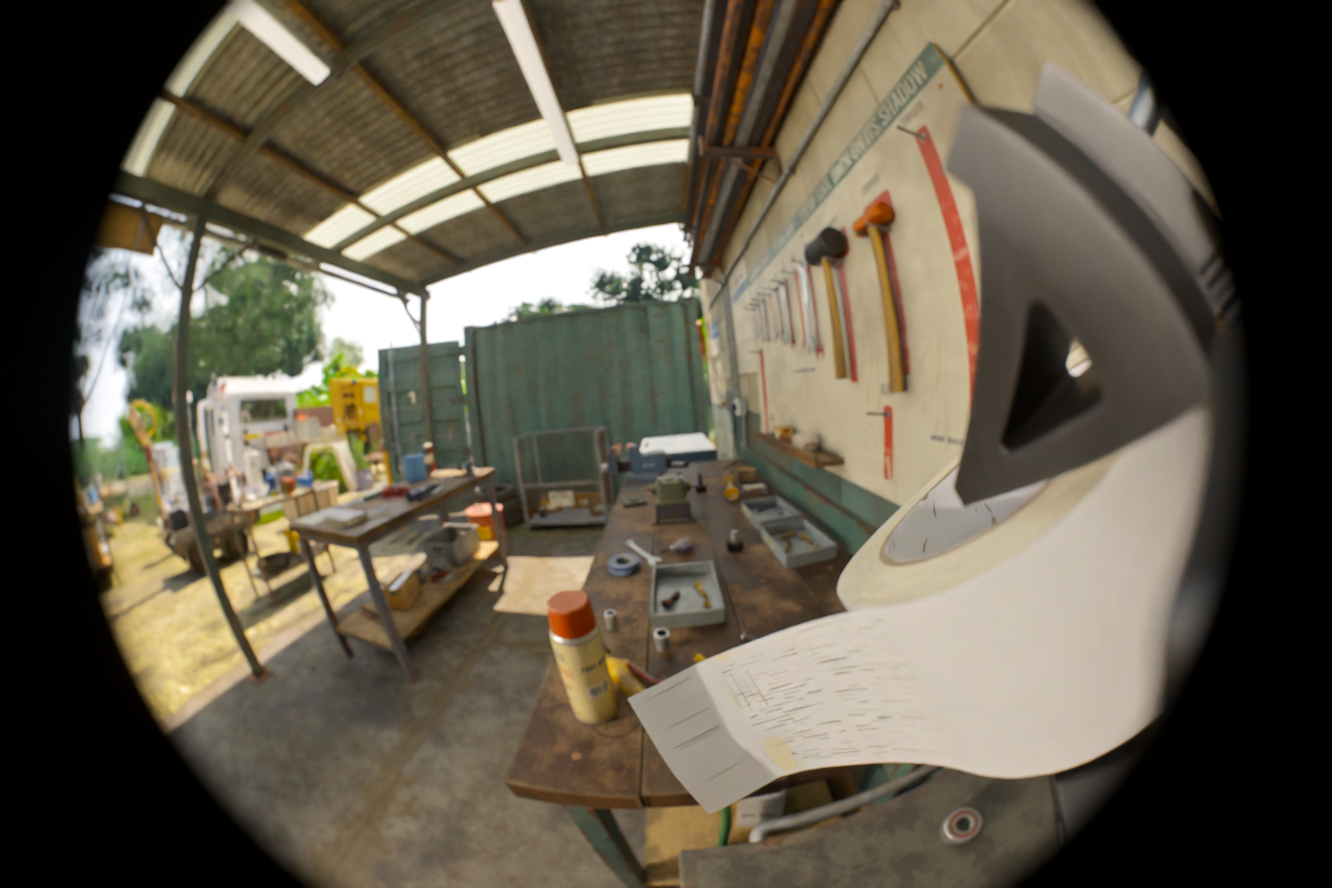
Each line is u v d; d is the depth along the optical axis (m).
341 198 1.377
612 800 0.236
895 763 0.403
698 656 0.480
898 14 0.236
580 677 0.347
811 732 0.057
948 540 0.080
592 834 0.279
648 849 0.419
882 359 0.573
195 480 0.641
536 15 0.796
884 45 0.311
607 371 3.962
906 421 0.515
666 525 1.130
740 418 2.074
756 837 0.177
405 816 0.415
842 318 0.706
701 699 0.072
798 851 0.122
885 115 0.374
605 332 3.937
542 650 1.572
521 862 0.388
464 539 2.259
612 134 1.800
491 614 1.889
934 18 0.182
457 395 3.982
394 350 3.586
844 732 0.051
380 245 2.190
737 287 1.774
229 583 1.273
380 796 0.449
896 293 0.498
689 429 4.005
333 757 0.506
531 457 4.018
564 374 3.964
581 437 4.038
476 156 1.655
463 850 0.370
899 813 0.123
